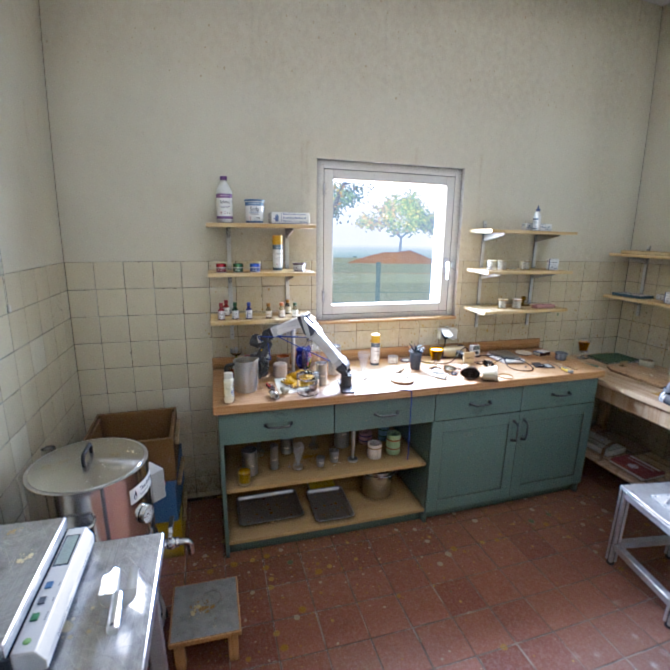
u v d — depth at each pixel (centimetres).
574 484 288.4
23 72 179.0
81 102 210.2
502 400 250.7
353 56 241.3
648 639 178.2
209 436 268.0
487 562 225.1
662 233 303.5
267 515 246.3
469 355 275.4
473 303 299.6
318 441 273.4
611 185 310.6
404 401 232.0
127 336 241.4
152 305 241.5
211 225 216.1
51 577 96.0
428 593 204.8
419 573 217.4
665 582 209.5
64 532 110.5
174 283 242.2
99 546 115.6
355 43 239.9
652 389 255.2
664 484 214.8
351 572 217.7
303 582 210.7
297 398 213.3
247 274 226.6
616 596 201.7
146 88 216.8
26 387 172.5
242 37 223.6
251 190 242.6
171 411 246.5
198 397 260.6
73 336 233.5
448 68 257.8
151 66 215.2
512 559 227.2
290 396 215.8
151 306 241.4
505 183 286.0
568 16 271.7
